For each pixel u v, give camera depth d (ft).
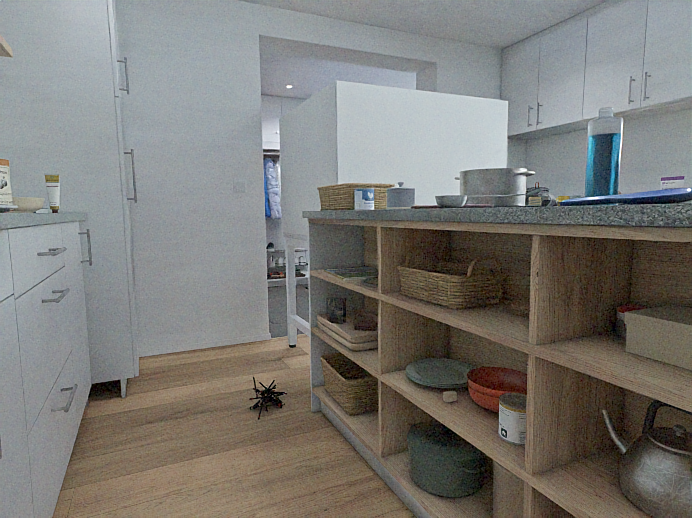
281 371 8.397
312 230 6.378
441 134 7.594
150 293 9.353
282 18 9.943
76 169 6.696
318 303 6.529
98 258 6.930
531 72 11.589
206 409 6.824
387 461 4.647
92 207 6.829
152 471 5.217
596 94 10.012
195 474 5.141
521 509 3.490
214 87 9.485
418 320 4.746
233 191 9.859
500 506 3.616
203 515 4.450
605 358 2.498
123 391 7.268
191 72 9.270
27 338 3.483
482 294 3.834
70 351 5.319
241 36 9.615
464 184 4.950
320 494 4.745
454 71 11.990
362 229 6.713
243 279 10.145
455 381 4.155
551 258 2.726
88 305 6.937
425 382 4.181
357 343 5.607
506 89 12.389
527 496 2.884
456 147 7.752
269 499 4.677
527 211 2.650
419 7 9.940
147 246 9.240
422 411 4.887
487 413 3.704
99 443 5.874
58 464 4.328
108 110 6.794
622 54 9.448
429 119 7.464
